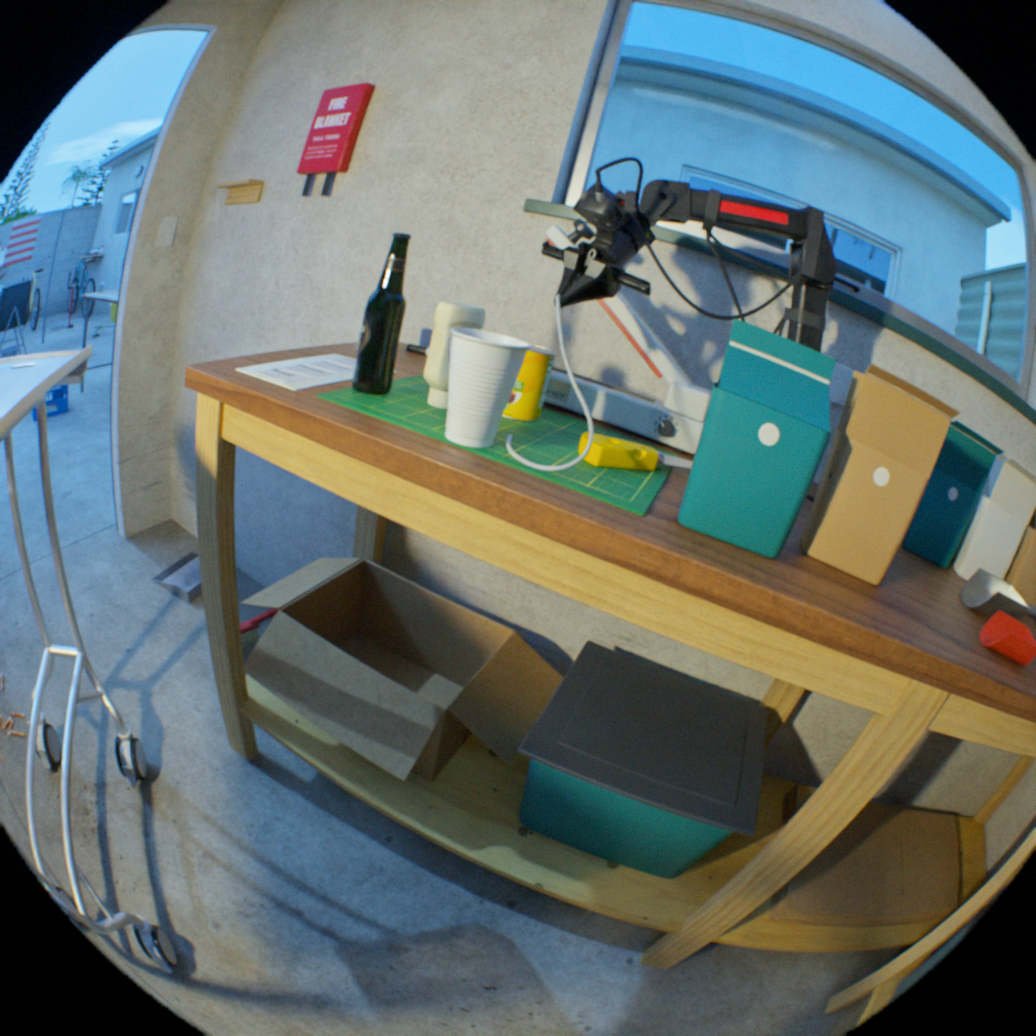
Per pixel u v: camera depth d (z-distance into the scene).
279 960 0.601
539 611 1.297
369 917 0.789
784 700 1.046
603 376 1.086
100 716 0.939
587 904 0.763
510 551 0.610
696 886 0.817
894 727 0.469
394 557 1.424
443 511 0.629
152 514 1.772
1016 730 0.389
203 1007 0.350
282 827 0.929
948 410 0.425
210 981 0.450
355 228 1.202
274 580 1.671
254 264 1.362
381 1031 0.511
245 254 1.367
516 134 0.987
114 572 1.459
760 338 0.531
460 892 0.912
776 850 0.580
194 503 1.774
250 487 1.598
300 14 1.034
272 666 0.933
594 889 0.799
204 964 0.488
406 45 0.985
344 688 0.912
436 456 0.589
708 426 0.525
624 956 0.796
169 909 0.576
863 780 0.499
